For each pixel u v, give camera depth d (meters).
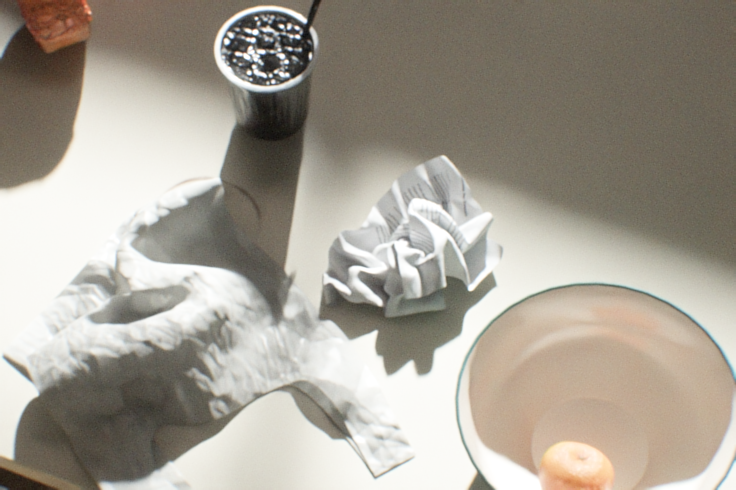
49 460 1.898
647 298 1.870
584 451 1.843
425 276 1.948
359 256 1.971
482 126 2.073
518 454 1.879
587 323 1.904
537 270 1.991
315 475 1.888
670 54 2.114
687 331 1.864
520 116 2.079
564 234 2.011
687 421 1.879
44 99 2.094
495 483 1.835
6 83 2.104
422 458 1.895
